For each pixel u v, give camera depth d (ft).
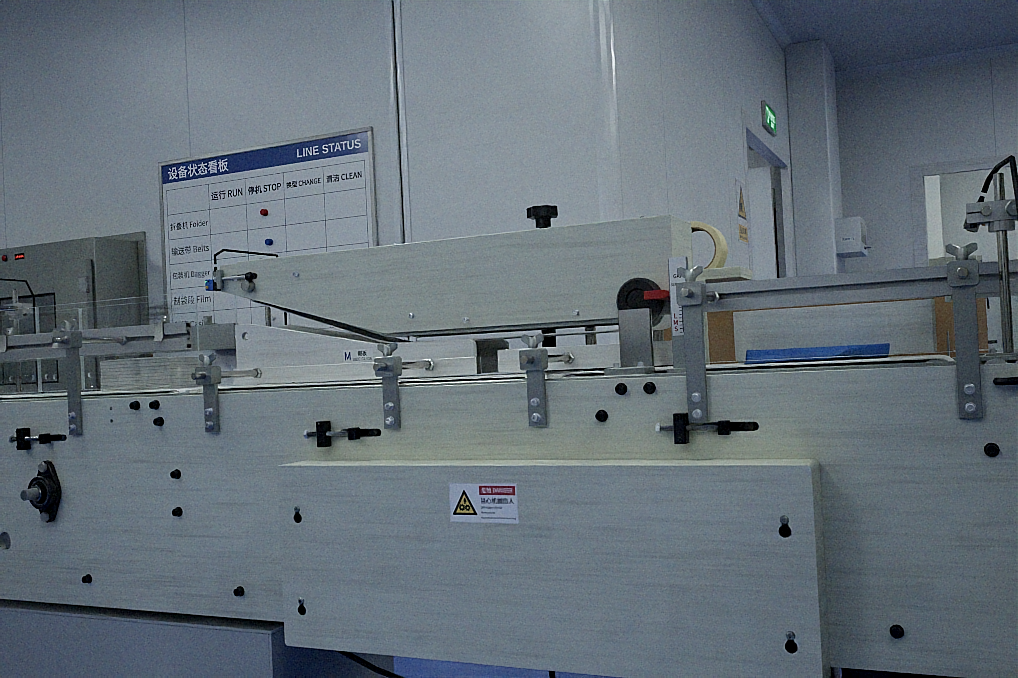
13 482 6.109
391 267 5.451
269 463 5.281
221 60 13.660
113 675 5.793
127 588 5.716
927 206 32.913
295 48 13.133
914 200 24.358
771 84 20.748
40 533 6.012
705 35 15.464
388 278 5.460
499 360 5.163
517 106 11.599
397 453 4.946
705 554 4.069
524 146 11.564
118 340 6.172
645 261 4.841
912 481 3.941
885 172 24.644
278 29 13.248
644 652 4.181
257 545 5.318
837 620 4.065
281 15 13.226
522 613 4.418
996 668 3.819
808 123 22.312
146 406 5.646
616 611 4.232
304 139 13.013
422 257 5.368
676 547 4.120
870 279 4.356
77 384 5.845
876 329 4.741
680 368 4.456
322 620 4.873
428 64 12.097
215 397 5.405
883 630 3.990
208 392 5.420
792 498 3.921
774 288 4.530
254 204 13.384
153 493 5.627
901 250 24.499
